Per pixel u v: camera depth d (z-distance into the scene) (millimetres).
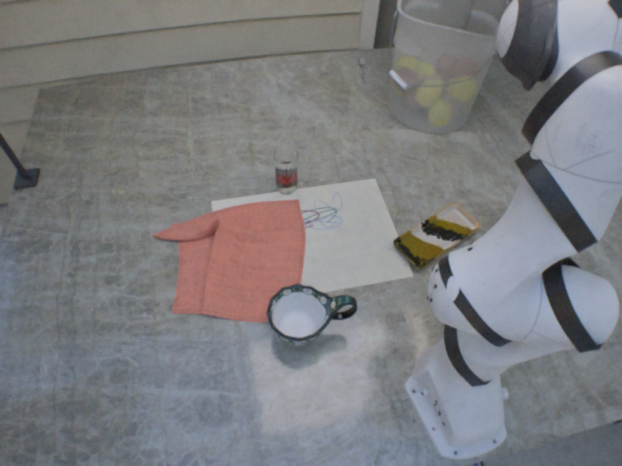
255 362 845
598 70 393
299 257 984
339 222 1044
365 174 1136
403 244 1004
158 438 756
